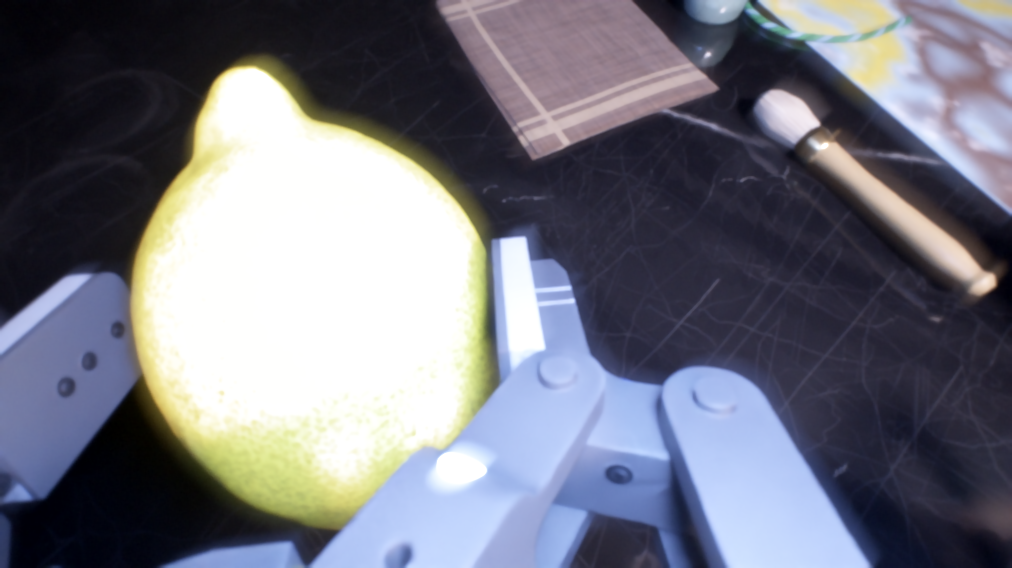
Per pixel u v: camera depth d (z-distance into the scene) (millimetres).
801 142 302
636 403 70
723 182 307
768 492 53
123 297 107
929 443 228
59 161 328
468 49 372
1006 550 207
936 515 213
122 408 244
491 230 293
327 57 376
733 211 296
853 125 329
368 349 90
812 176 308
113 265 286
